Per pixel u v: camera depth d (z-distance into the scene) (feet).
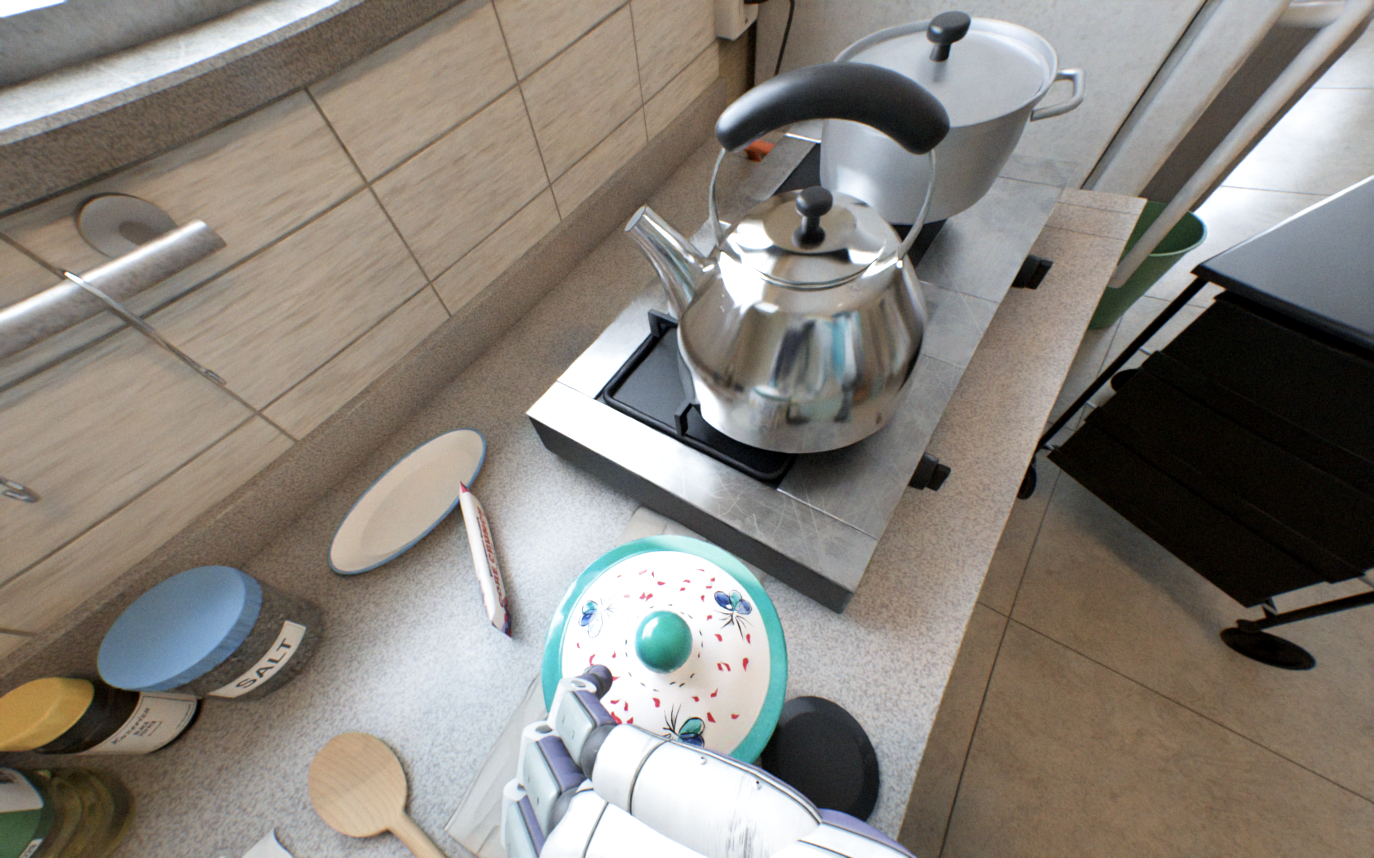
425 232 1.823
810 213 1.121
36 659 1.481
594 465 1.685
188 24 1.324
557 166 2.179
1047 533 4.518
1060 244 2.228
